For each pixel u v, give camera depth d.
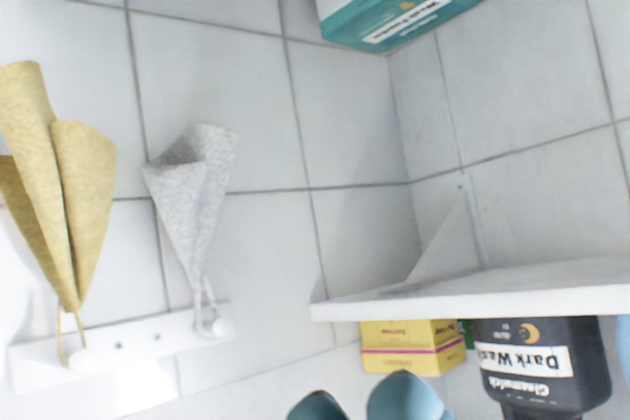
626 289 0.335
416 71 0.745
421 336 0.565
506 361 0.505
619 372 0.567
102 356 0.449
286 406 0.574
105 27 0.513
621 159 0.544
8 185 0.413
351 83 0.726
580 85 0.570
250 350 0.551
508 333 0.500
